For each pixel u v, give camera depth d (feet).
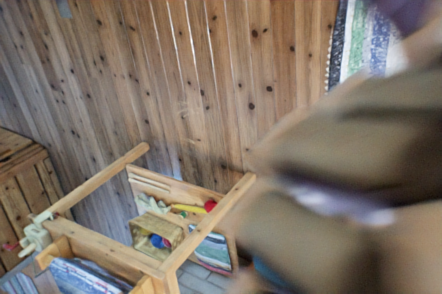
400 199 0.223
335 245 0.229
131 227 7.423
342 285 0.211
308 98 5.208
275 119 5.660
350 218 0.420
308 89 5.145
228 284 7.171
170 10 5.740
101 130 8.163
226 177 6.812
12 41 8.279
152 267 5.079
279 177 0.351
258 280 0.300
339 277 0.219
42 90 8.595
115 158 8.392
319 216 0.257
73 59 7.508
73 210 10.635
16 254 9.805
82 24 6.901
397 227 0.208
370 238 0.225
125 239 9.880
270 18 4.968
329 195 0.287
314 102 5.189
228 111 6.062
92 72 7.397
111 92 7.386
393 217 0.215
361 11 0.357
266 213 0.295
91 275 5.132
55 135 9.237
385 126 0.258
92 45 7.028
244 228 0.306
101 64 7.149
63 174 9.959
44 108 8.910
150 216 7.403
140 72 6.704
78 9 6.776
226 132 6.298
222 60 5.662
